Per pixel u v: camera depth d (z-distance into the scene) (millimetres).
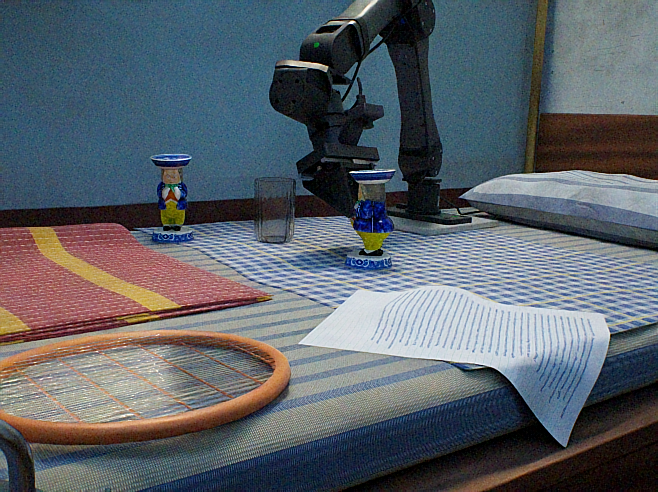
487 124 1797
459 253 1103
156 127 1303
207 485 449
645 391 764
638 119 1587
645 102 1621
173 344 599
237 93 1385
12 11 1135
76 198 1242
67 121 1211
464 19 1693
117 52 1240
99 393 523
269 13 1395
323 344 648
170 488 435
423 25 1197
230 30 1354
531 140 1827
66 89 1202
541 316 760
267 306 771
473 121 1767
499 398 603
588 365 670
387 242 1179
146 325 690
